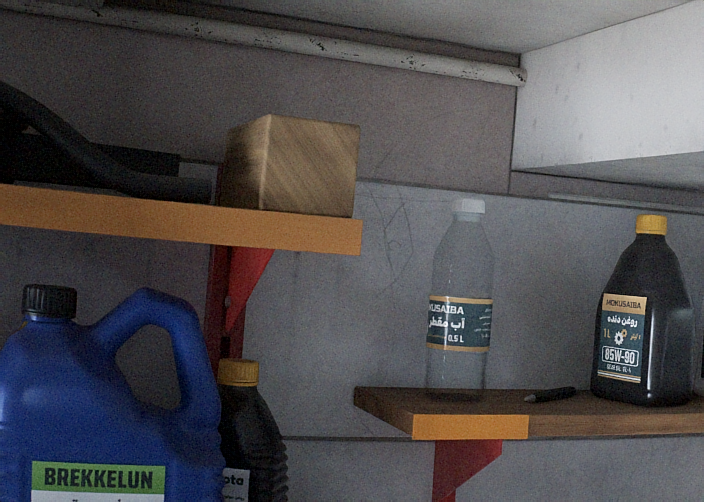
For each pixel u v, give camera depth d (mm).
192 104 1118
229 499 990
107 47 1075
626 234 1378
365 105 1216
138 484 832
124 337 878
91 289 1051
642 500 1363
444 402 1116
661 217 1262
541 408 1130
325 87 1194
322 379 1169
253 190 943
